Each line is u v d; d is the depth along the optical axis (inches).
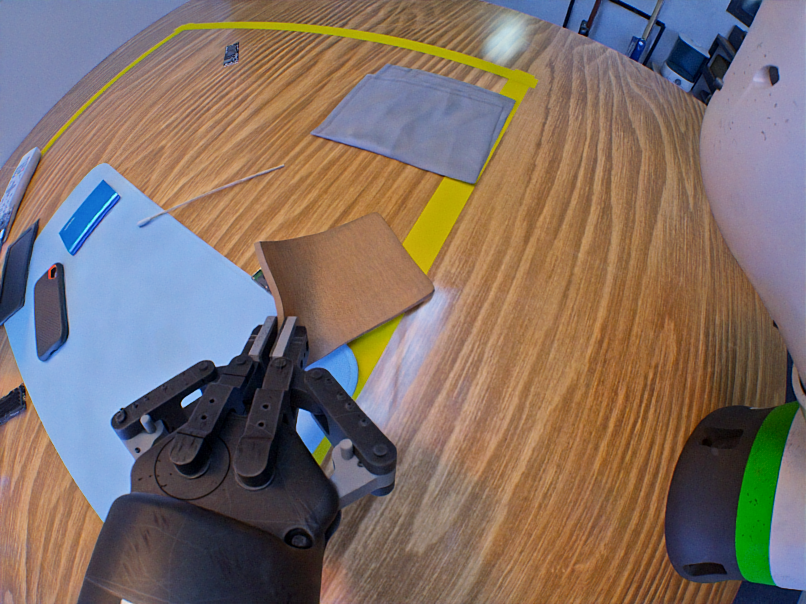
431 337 8.91
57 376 7.75
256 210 10.37
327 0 17.96
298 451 4.53
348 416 5.12
